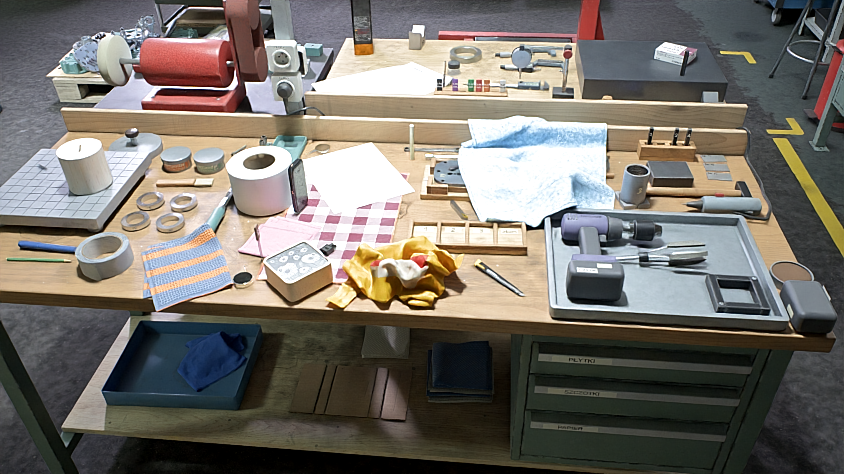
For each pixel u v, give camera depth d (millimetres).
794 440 2179
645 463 1693
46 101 4183
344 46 2434
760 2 5332
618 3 5370
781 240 1584
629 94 2040
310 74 2349
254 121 1971
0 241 1633
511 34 4367
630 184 1661
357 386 2117
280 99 1910
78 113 2015
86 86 4185
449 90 1990
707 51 2168
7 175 3518
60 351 2539
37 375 2449
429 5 5409
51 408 2331
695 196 1721
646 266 1513
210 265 1531
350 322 1445
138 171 1797
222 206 1694
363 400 2074
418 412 2041
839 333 2542
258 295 1466
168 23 4766
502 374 2152
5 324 2657
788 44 4119
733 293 1439
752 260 1513
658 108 1897
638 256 1510
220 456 2169
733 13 5155
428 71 2240
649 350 1469
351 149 1938
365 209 1705
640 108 1902
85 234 1649
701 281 1471
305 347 2257
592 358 1458
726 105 1877
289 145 1960
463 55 2353
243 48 1992
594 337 1400
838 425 2221
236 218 1690
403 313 1417
